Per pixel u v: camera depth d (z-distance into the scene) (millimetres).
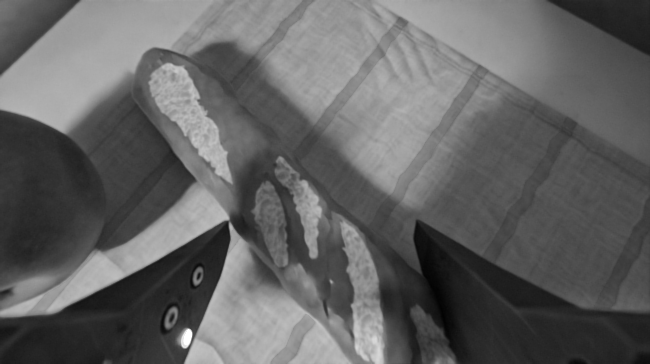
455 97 146
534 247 130
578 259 129
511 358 71
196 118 120
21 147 90
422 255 115
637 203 134
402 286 103
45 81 153
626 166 137
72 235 98
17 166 87
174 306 85
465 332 89
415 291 105
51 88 152
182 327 90
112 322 64
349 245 107
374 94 147
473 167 138
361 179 138
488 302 78
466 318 89
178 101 122
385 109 145
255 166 113
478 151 140
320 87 148
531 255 129
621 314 54
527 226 132
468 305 87
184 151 118
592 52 152
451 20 157
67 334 54
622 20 165
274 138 121
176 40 157
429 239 108
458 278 91
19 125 95
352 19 157
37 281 100
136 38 157
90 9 162
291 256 106
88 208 104
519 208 133
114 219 135
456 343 95
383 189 137
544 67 150
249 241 113
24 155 90
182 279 89
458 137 142
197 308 98
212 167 116
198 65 126
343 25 156
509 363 72
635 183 136
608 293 125
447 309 99
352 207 135
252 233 110
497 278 82
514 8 158
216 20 158
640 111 144
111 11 161
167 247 132
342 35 155
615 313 56
